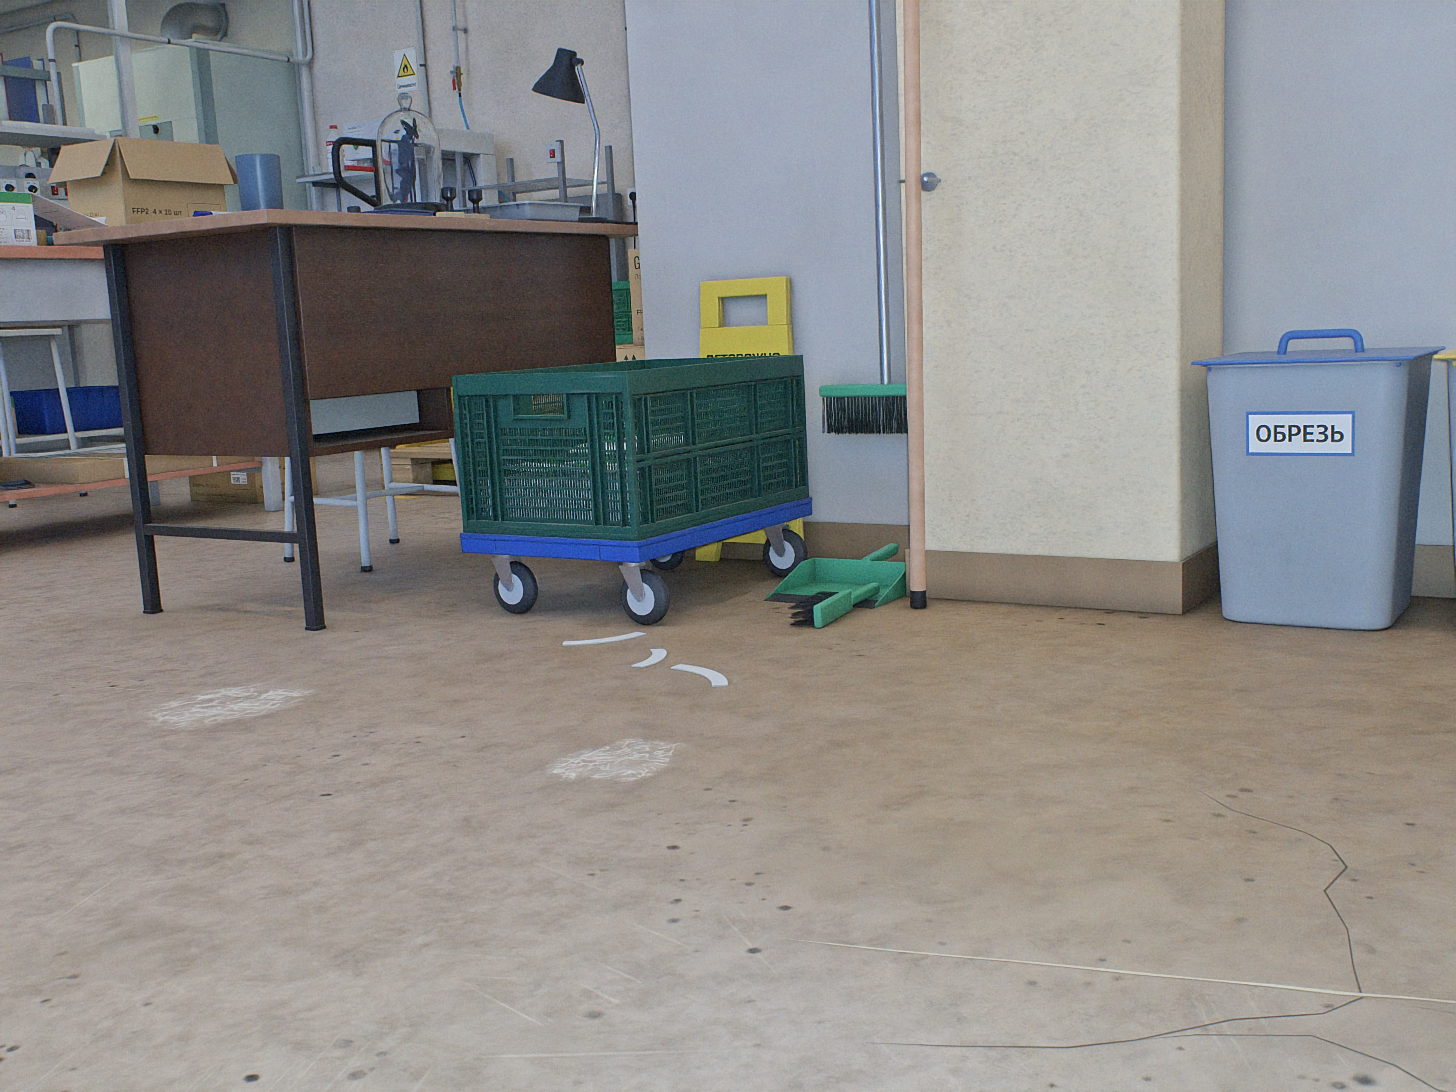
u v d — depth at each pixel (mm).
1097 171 2476
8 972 1302
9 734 2107
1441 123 2445
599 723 2009
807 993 1183
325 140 7655
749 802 1653
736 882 1422
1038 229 2546
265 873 1509
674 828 1581
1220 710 1928
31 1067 1128
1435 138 2452
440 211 3040
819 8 3006
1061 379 2565
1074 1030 1104
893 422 3061
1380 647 2222
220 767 1891
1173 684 2067
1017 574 2658
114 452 4472
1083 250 2510
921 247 2595
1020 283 2578
